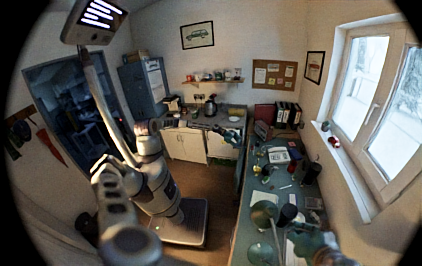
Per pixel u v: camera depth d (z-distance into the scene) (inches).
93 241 38.98
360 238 13.91
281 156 47.46
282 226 26.55
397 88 12.44
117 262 3.98
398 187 10.90
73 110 113.58
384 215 10.77
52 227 20.17
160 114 77.16
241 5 46.09
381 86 16.35
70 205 37.15
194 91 79.64
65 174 37.18
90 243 36.02
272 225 16.30
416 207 5.74
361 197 17.49
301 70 57.29
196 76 62.70
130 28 60.87
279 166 45.71
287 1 39.76
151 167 28.34
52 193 29.56
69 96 105.05
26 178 19.36
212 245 45.65
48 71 79.53
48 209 26.04
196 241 39.24
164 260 5.61
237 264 21.44
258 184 40.14
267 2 42.52
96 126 91.21
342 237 18.88
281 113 62.26
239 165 40.90
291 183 38.84
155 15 54.78
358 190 18.95
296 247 11.56
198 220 46.42
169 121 43.25
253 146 52.74
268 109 65.02
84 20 8.50
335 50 28.90
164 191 29.05
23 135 18.31
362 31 17.99
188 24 56.25
